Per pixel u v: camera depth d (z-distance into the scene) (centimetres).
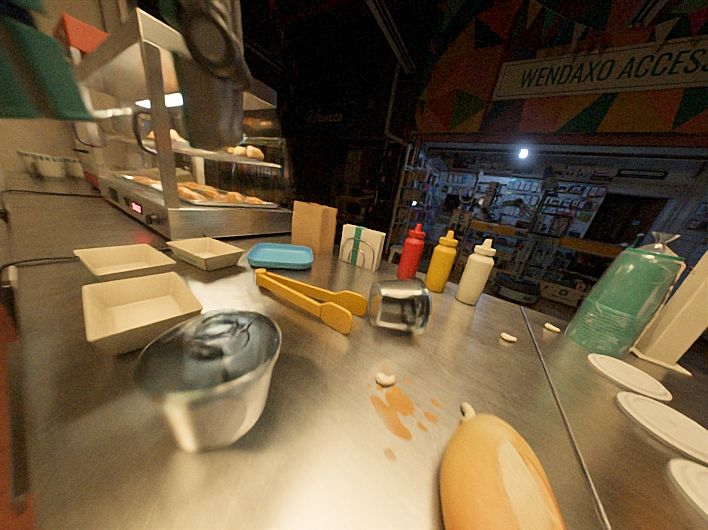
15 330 125.3
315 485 16.2
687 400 32.5
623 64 240.1
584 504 17.9
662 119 234.7
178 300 33.9
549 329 47.3
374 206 436.8
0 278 36.5
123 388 20.6
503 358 34.9
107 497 14.0
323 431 19.9
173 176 54.3
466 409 23.6
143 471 15.4
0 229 140.3
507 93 298.6
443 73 337.2
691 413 30.0
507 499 13.0
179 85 6.6
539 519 12.3
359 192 808.7
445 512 14.5
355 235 65.6
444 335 38.5
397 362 30.1
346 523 14.6
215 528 13.5
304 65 474.3
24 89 7.3
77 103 8.6
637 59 234.3
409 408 23.5
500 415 24.7
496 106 309.8
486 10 295.0
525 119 295.6
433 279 56.3
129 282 32.2
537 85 280.8
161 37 45.6
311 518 14.6
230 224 70.3
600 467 21.0
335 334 33.7
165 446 17.0
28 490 19.2
